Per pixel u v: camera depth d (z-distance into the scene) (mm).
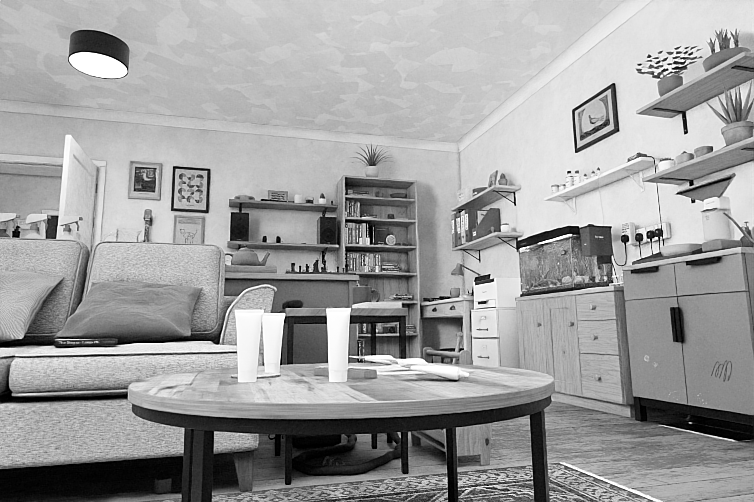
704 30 2799
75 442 1410
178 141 5013
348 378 994
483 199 4908
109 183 4785
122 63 3608
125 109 4811
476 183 5404
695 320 2314
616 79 3442
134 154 4883
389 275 5189
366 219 5093
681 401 2373
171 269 2160
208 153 5074
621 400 2721
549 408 3069
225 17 3419
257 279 2539
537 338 3501
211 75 4191
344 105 4777
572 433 2335
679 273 2405
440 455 1955
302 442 2091
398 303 1811
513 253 4644
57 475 1738
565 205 3933
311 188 5307
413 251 5276
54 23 3464
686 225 2872
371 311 1751
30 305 1771
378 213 5424
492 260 5017
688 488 1523
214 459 1933
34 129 4680
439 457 1925
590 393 2957
